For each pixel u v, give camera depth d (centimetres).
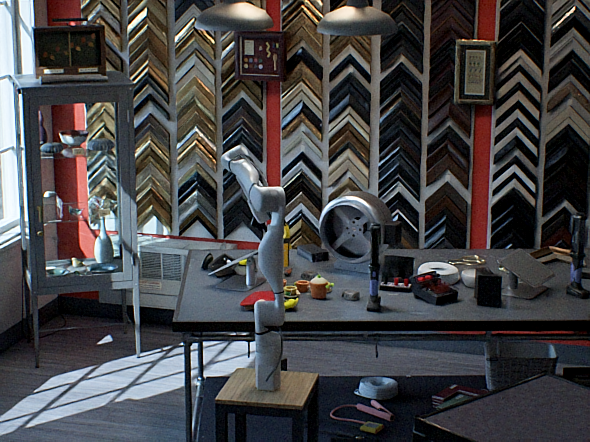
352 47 716.1
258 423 583.8
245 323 529.1
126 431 639.9
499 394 404.8
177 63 748.5
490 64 694.0
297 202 746.2
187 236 772.5
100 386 695.3
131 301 771.8
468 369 720.5
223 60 738.4
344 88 722.8
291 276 587.5
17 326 757.4
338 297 559.0
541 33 687.5
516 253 571.7
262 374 501.9
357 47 716.2
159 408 667.3
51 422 650.0
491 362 615.4
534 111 698.5
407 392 618.8
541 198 710.3
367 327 530.4
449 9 697.4
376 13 520.8
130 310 794.9
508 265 559.3
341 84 722.7
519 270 559.7
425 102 715.0
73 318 800.1
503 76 700.3
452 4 696.8
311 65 725.0
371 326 530.3
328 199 741.0
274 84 737.1
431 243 730.3
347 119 725.9
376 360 733.3
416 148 719.8
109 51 754.8
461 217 722.3
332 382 630.6
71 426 645.4
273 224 496.0
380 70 715.5
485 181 717.6
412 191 726.8
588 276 586.4
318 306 547.4
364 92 720.2
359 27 513.7
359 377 636.9
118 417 656.2
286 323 529.4
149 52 748.8
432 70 707.5
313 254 607.5
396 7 704.9
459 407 395.0
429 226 728.8
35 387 693.7
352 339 537.6
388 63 713.4
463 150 712.8
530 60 692.7
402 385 627.2
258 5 725.2
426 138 719.6
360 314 537.7
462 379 634.8
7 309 746.0
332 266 602.5
